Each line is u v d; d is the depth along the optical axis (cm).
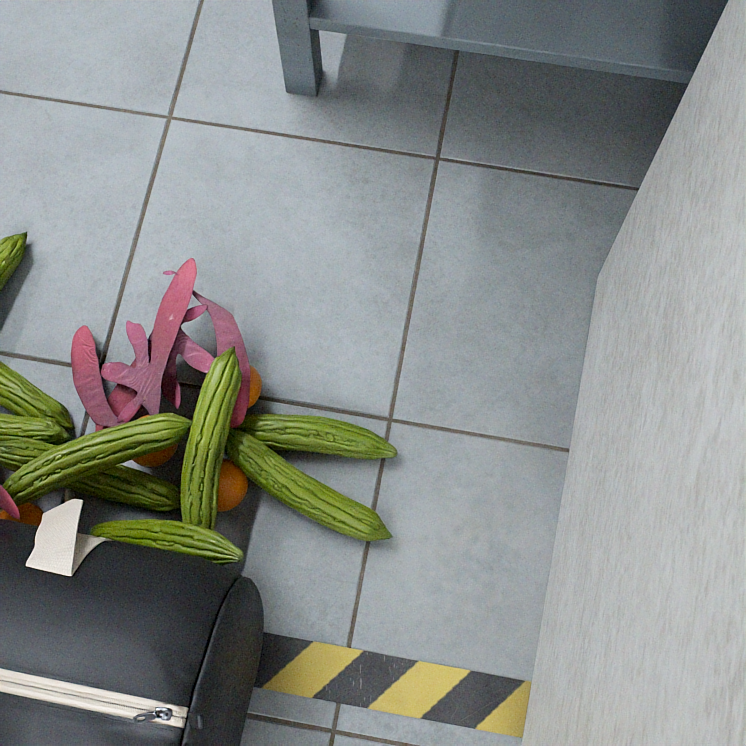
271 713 98.0
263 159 116.3
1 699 75.2
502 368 108.3
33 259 112.9
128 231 113.8
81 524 103.8
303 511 100.8
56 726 74.6
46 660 75.9
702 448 51.5
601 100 118.1
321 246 112.9
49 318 110.7
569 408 106.9
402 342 109.5
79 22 122.3
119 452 97.4
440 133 117.2
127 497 101.3
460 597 101.1
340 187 115.1
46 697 75.1
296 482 100.7
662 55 103.7
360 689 98.4
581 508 88.2
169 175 115.9
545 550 102.4
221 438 98.2
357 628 100.3
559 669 82.5
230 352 99.9
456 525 103.3
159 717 74.6
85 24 122.2
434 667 98.9
